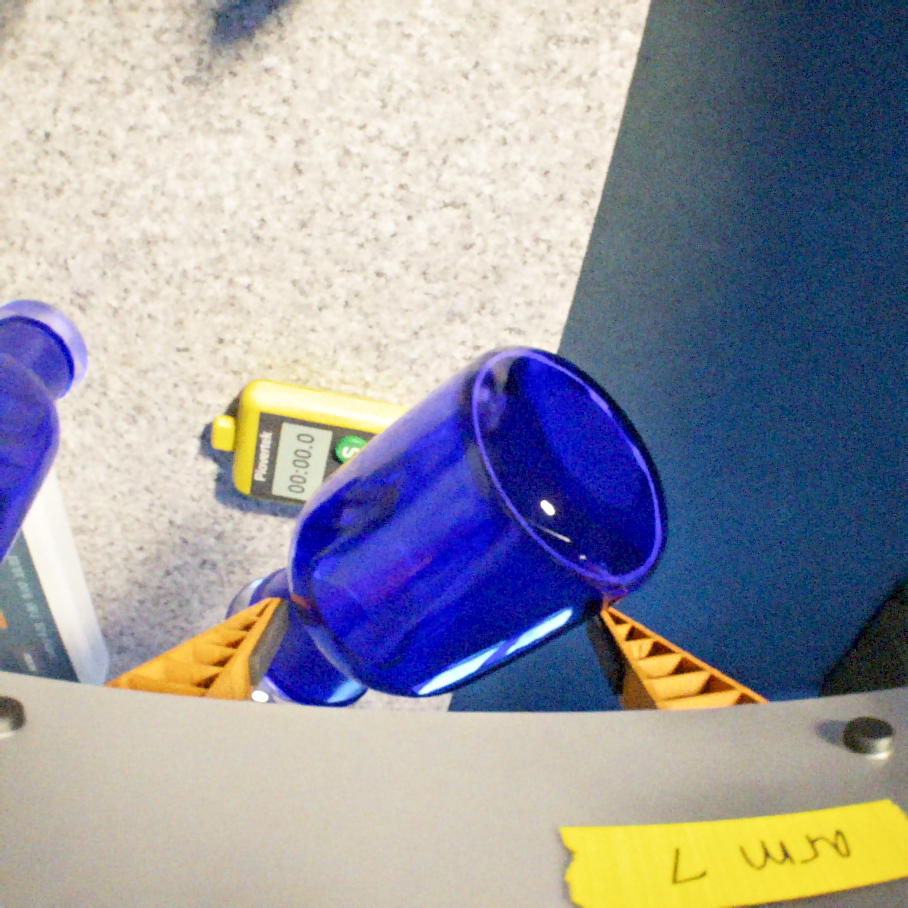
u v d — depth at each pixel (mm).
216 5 202
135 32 206
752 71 983
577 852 55
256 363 292
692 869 51
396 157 239
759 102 1015
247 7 203
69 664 381
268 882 50
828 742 69
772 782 63
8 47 203
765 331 1290
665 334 1298
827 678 2107
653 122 1048
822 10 903
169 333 282
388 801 62
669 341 1307
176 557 368
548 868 53
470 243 260
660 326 1287
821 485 1548
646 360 1335
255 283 269
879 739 65
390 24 209
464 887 51
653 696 122
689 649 1946
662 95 1019
